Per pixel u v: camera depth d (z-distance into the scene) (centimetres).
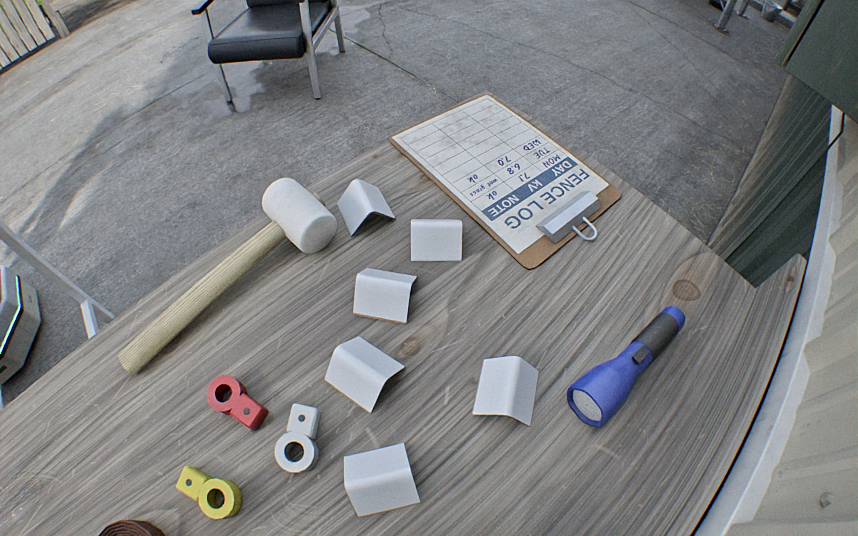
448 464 36.6
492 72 230.5
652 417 39.1
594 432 38.4
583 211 53.8
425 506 34.2
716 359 42.8
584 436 38.2
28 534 26.1
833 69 36.5
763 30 369.3
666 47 281.1
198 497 31.1
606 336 44.8
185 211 163.1
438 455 37.2
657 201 174.9
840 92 37.2
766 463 25.3
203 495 31.3
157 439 35.5
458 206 55.3
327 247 50.8
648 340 40.4
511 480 35.7
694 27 324.1
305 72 227.7
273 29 177.2
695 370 42.1
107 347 40.9
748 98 248.2
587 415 38.2
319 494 34.3
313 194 50.1
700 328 45.3
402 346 43.8
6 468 29.7
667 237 53.7
